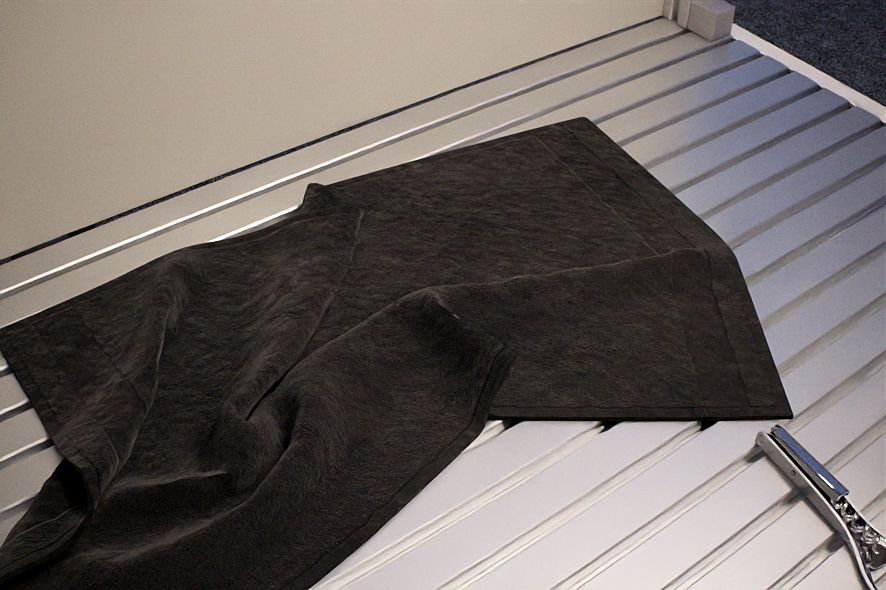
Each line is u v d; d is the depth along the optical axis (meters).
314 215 0.936
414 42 1.087
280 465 0.715
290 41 0.992
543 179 1.026
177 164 0.983
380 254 0.932
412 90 1.119
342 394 0.784
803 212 1.010
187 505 0.715
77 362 0.819
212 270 0.903
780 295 0.916
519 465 0.765
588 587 0.688
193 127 0.973
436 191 1.005
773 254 0.959
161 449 0.758
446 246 0.944
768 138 1.107
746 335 0.870
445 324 0.823
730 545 0.728
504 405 0.803
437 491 0.745
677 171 1.053
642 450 0.779
